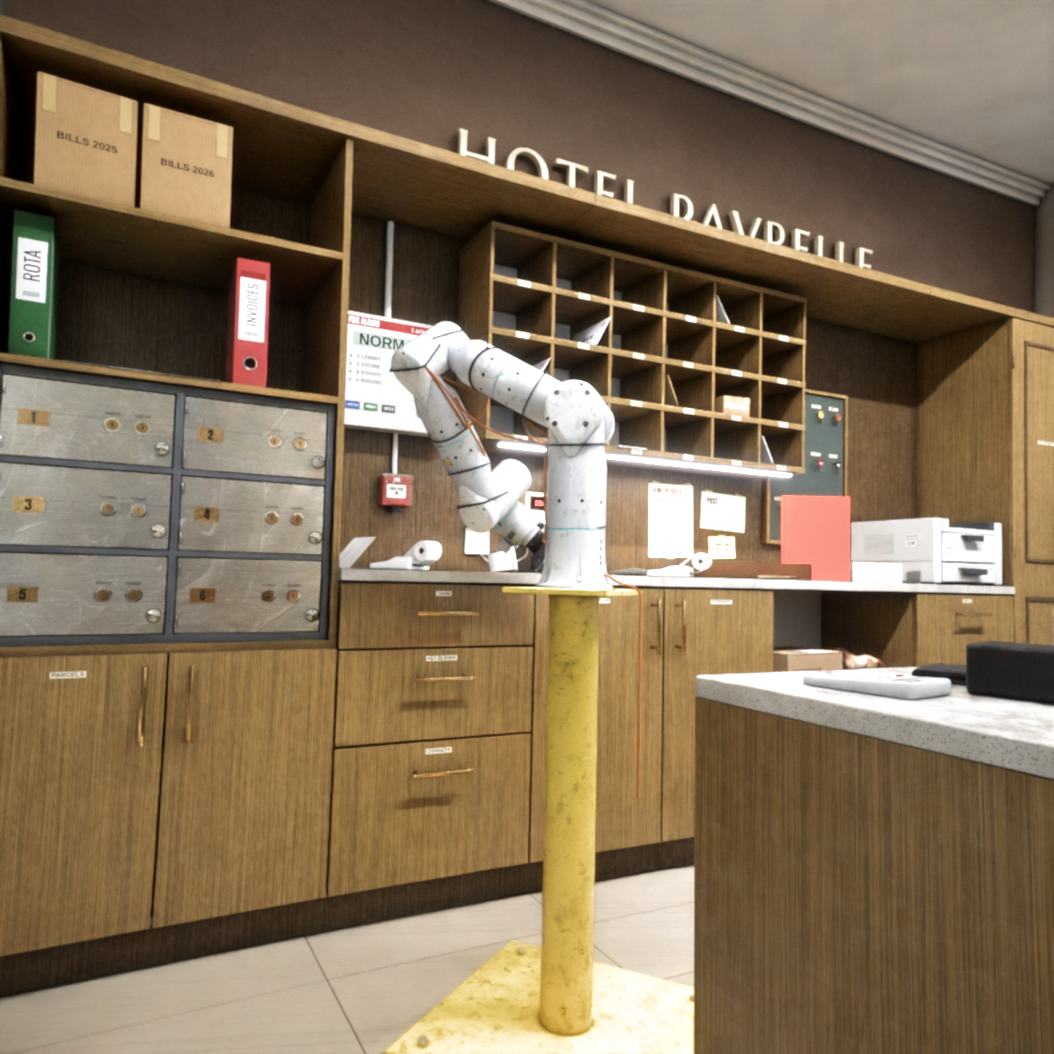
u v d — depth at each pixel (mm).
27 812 1690
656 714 2434
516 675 2221
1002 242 4050
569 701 1606
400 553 2525
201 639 1884
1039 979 710
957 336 3530
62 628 1760
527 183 2295
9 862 1674
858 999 870
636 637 2411
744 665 2602
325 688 1978
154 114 1884
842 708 901
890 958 837
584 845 1598
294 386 2402
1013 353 3312
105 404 1815
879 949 849
